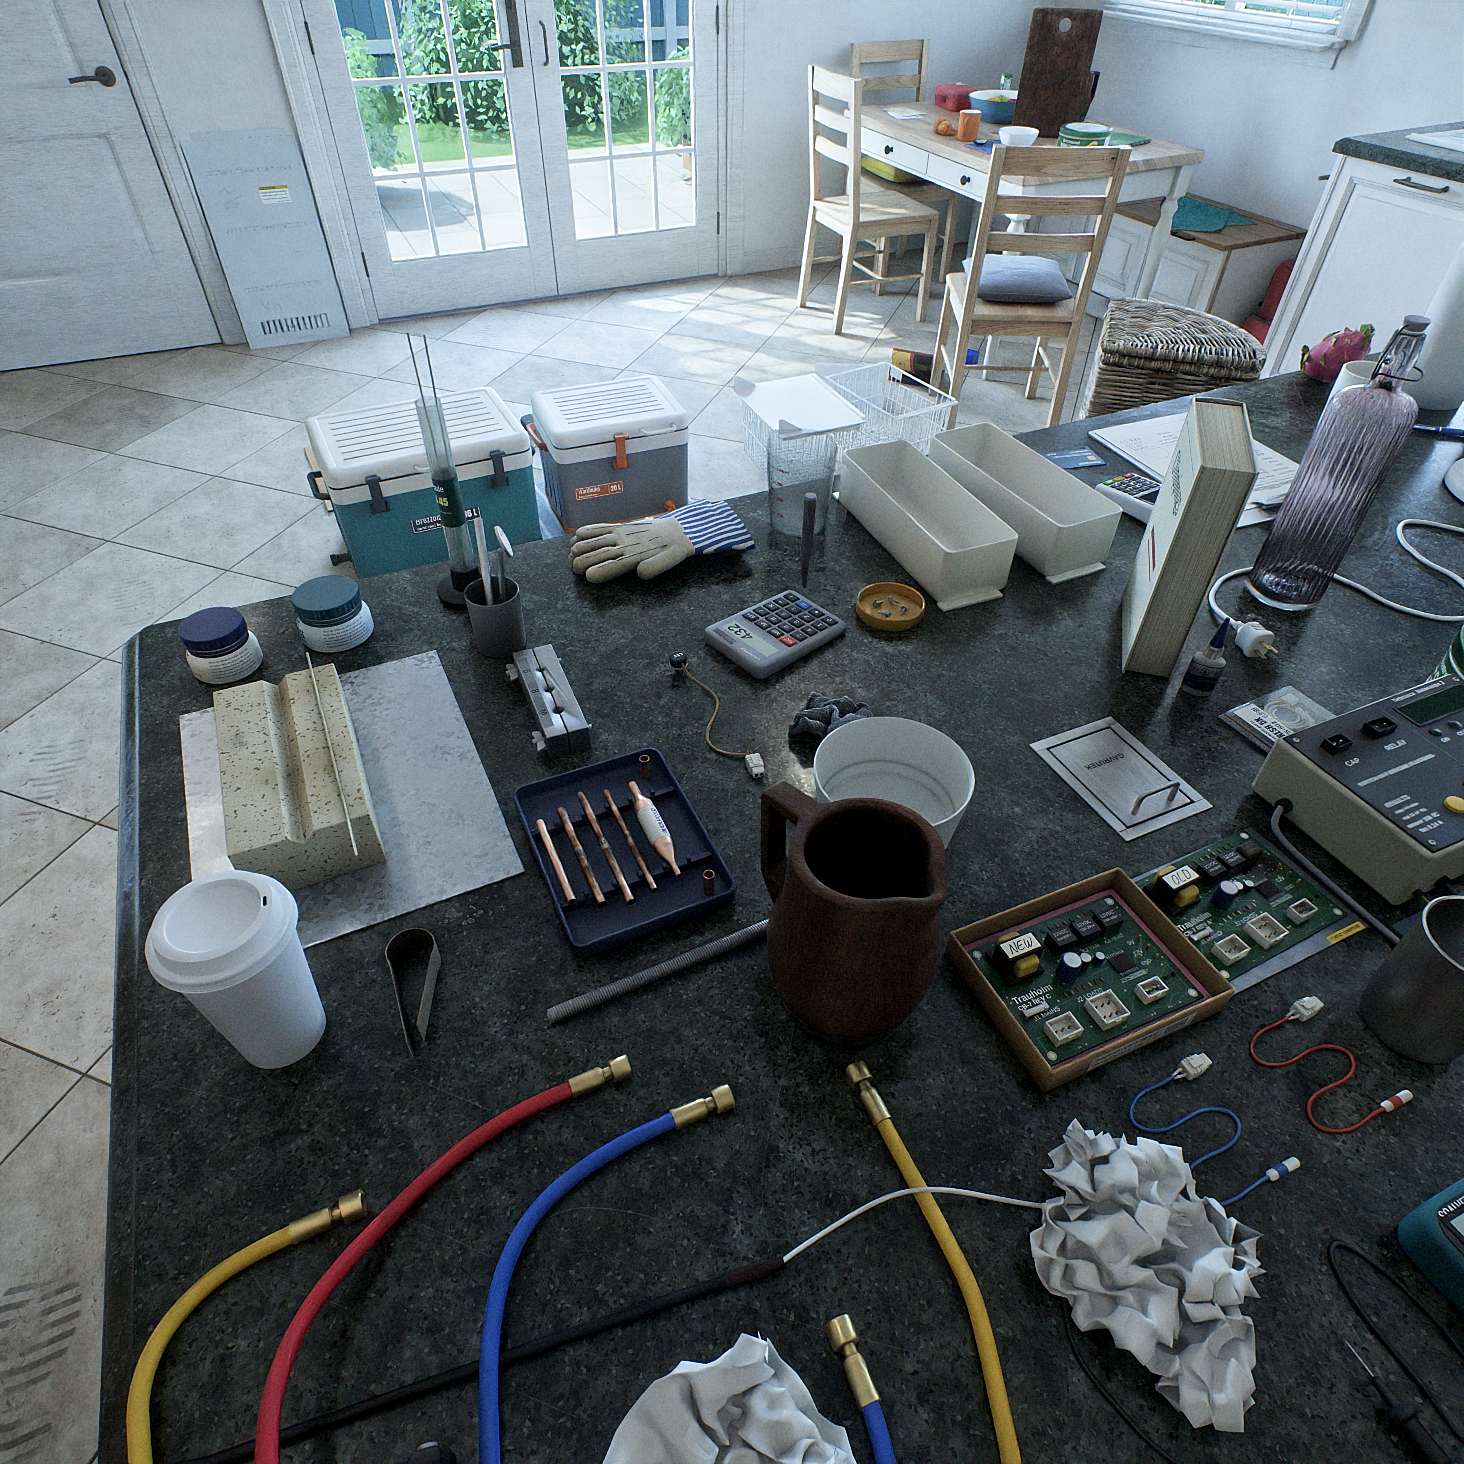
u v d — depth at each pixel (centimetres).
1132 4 424.4
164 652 108.6
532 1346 57.5
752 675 105.8
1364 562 124.2
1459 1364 58.2
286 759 87.5
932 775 90.9
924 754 90.6
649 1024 74.3
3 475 326.3
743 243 481.2
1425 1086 71.1
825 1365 57.6
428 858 86.1
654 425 281.4
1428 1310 60.0
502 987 76.6
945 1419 55.8
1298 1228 63.7
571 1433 55.1
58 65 341.5
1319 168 382.1
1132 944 78.8
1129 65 446.9
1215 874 83.2
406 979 77.1
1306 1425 55.8
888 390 385.5
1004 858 86.9
